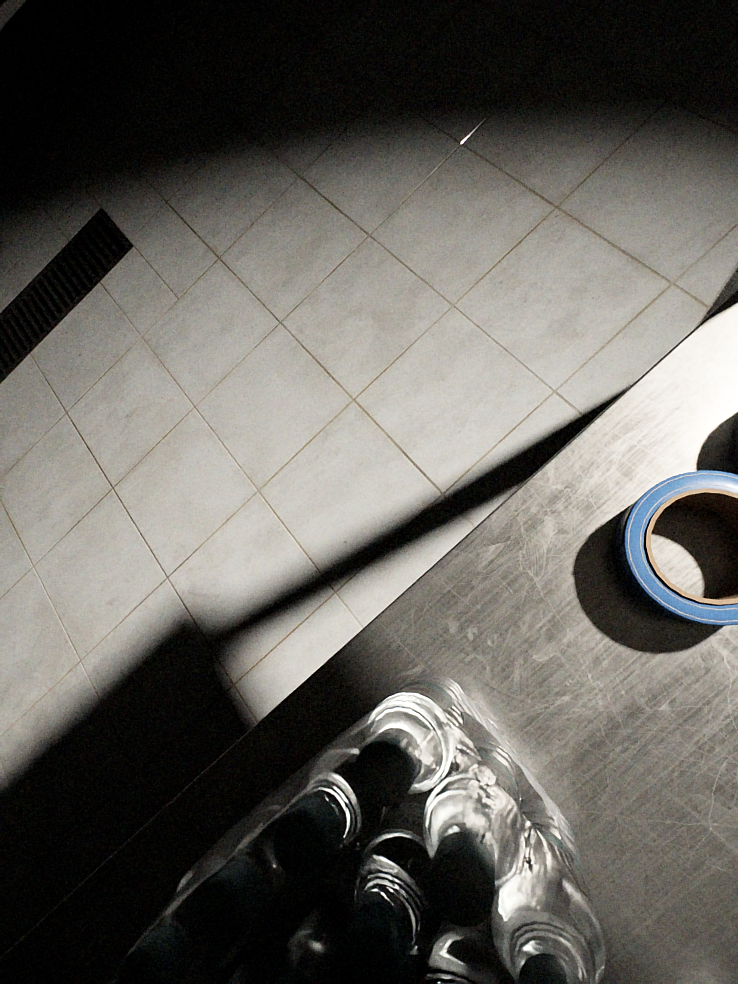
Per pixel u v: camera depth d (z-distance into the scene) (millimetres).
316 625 688
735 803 343
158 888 448
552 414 656
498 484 657
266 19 985
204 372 843
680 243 655
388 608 442
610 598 392
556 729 383
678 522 390
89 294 969
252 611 721
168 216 951
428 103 826
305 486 739
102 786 731
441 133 805
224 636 725
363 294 783
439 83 828
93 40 1138
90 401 906
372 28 898
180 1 1075
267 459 769
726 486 345
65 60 1154
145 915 447
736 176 653
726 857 339
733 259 632
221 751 689
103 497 850
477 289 727
